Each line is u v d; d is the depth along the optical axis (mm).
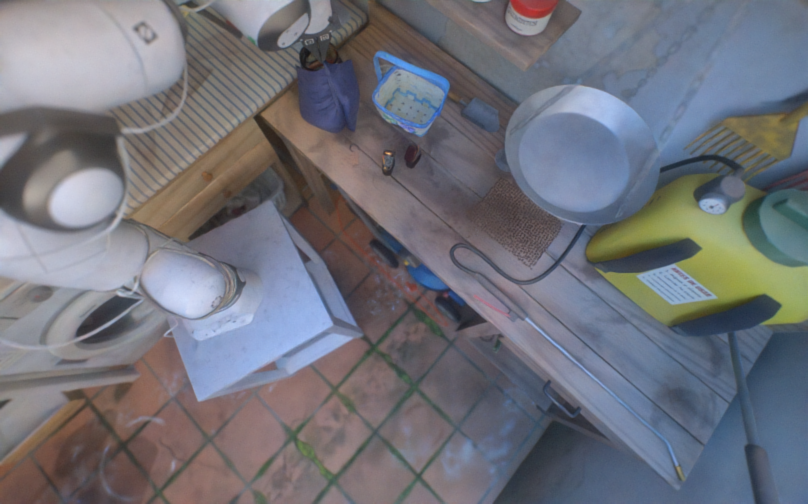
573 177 675
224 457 1607
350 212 1951
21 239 410
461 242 1018
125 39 399
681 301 819
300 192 1789
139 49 410
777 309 648
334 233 1917
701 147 722
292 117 1125
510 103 1047
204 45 1175
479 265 1000
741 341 953
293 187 1708
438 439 1643
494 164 1090
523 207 1007
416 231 1025
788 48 570
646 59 719
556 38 724
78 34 369
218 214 1783
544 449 1539
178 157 1057
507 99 1051
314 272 1701
